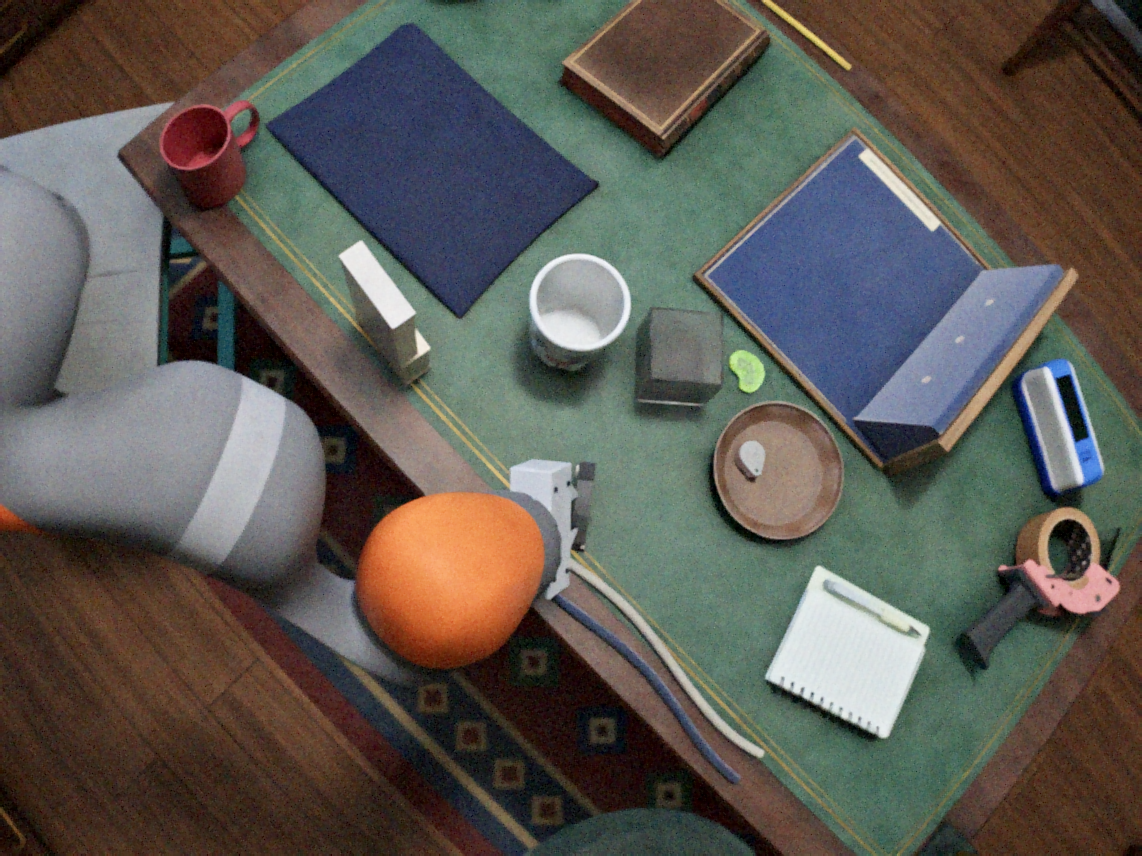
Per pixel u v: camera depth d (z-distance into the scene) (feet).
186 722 5.184
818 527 3.285
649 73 3.394
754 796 3.082
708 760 3.088
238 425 1.862
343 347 3.197
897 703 3.157
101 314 3.458
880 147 3.626
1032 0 7.141
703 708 3.086
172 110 3.285
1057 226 6.613
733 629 3.180
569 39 3.537
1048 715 3.268
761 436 3.306
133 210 3.553
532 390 3.248
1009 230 3.644
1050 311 3.069
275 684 5.302
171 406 1.808
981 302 3.337
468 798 5.307
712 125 3.538
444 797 5.292
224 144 3.237
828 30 6.663
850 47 6.658
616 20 3.426
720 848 1.523
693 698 3.091
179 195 3.225
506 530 2.279
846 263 3.467
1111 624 3.375
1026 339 3.031
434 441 3.176
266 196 3.262
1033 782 5.753
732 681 3.146
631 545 3.191
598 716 5.493
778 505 3.267
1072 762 5.815
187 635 5.284
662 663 3.131
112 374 3.422
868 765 3.146
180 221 3.207
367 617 2.246
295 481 1.922
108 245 3.513
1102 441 3.516
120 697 5.152
